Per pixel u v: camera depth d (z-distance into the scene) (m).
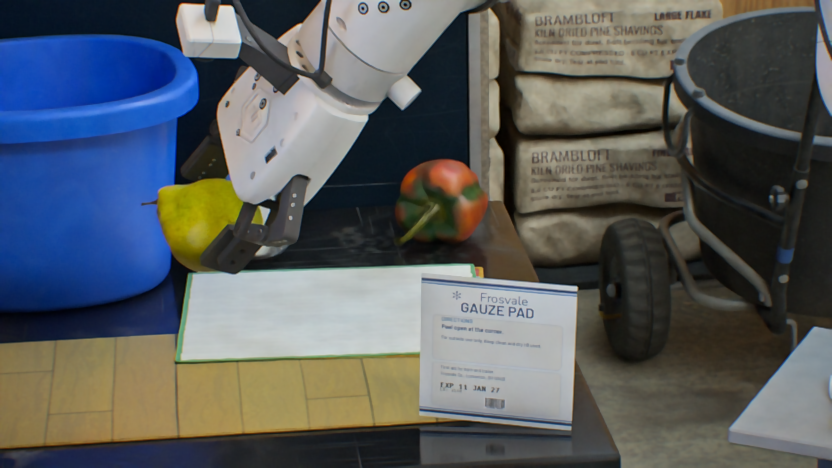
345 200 2.102
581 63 4.269
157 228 1.874
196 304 1.855
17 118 1.759
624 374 3.948
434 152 2.097
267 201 1.538
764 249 3.708
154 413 1.645
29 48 1.990
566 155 4.324
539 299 1.579
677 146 3.810
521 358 1.597
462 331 1.599
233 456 1.579
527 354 1.595
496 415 1.619
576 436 1.602
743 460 3.604
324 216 2.076
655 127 4.352
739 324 4.167
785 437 1.591
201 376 1.710
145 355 1.752
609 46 4.261
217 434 1.611
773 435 1.594
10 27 2.012
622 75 4.283
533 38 4.244
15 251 1.820
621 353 3.957
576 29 4.246
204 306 1.851
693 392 3.868
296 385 1.690
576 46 4.259
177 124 2.059
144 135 1.825
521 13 4.257
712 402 3.826
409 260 1.959
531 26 4.233
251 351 1.750
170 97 1.814
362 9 1.452
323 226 2.049
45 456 1.583
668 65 4.286
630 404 3.823
